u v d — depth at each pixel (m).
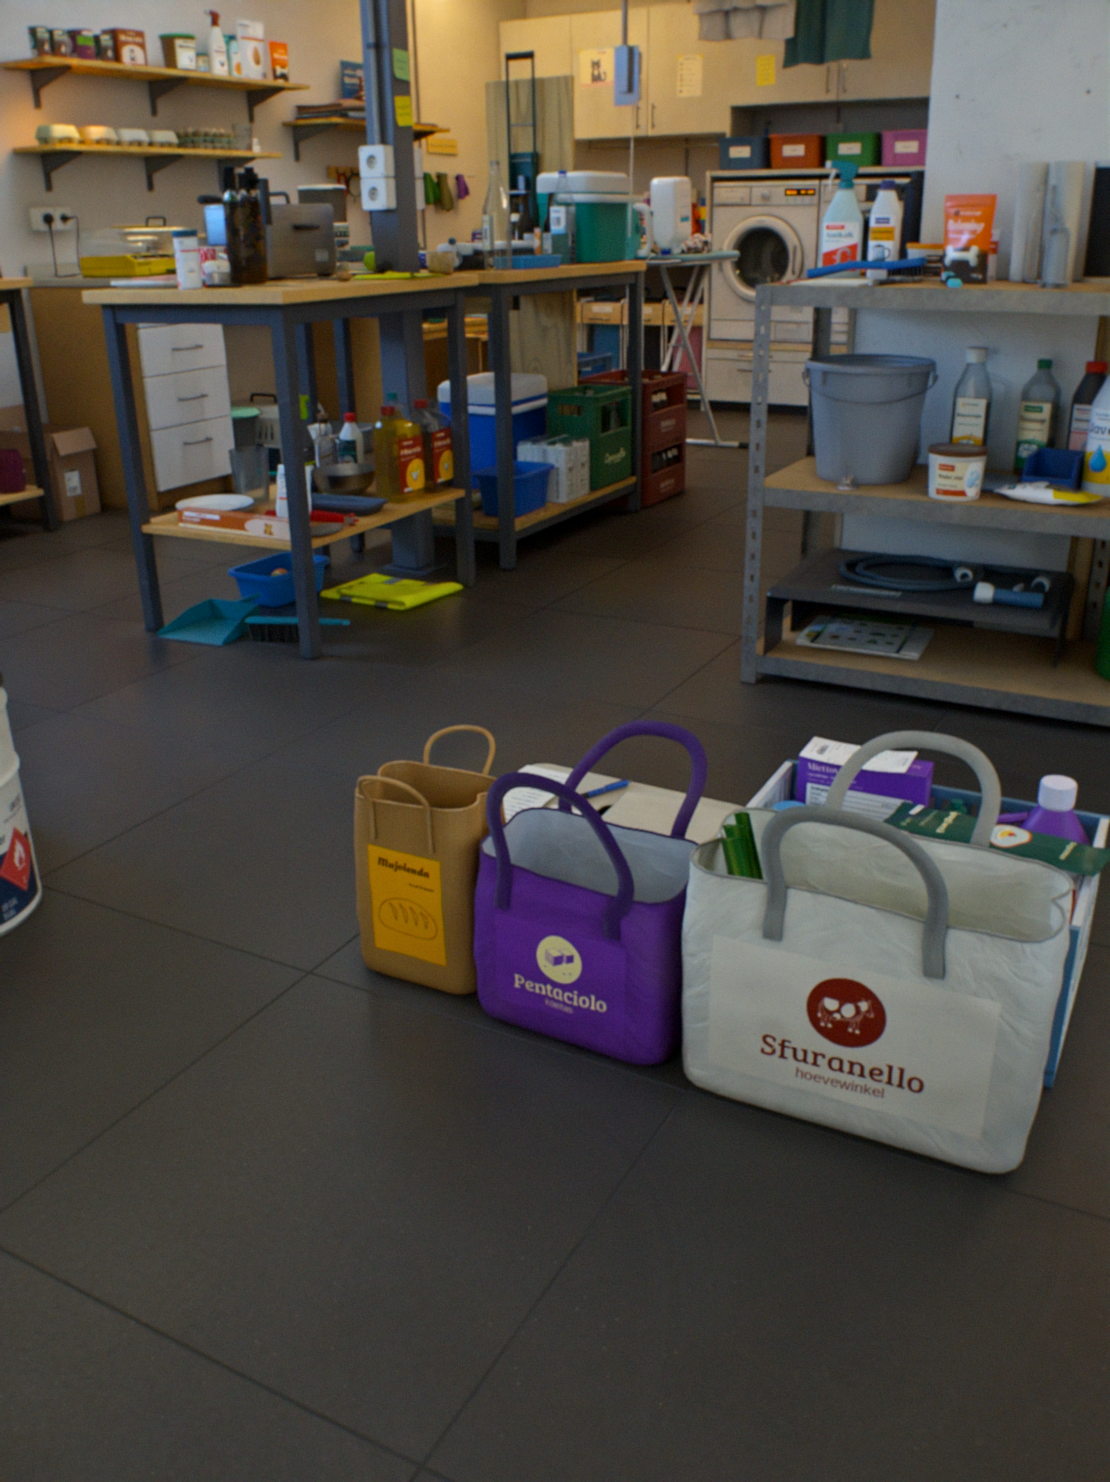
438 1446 1.134
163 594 3.824
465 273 3.691
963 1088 1.406
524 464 4.234
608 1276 1.321
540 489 4.148
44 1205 1.426
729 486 5.205
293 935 1.973
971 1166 1.442
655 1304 1.285
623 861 1.519
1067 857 1.618
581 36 7.129
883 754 1.891
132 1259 1.350
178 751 2.674
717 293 7.013
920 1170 1.459
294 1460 1.122
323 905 2.059
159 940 1.964
